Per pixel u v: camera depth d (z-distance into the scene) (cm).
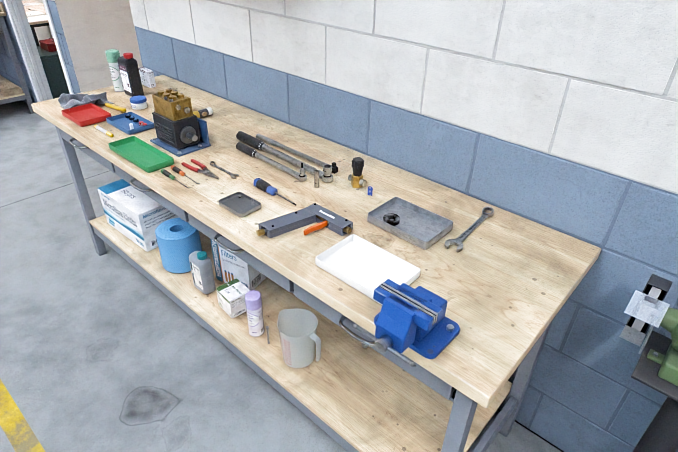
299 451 178.1
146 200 237.3
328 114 193.0
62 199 324.7
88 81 366.5
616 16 113.6
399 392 172.2
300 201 156.0
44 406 191.0
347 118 186.8
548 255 134.8
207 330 206.2
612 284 141.2
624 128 122.3
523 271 128.4
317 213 144.8
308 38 183.6
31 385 199.1
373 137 181.6
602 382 156.9
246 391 199.7
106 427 184.1
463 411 110.5
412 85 160.4
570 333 157.6
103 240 259.0
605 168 129.4
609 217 133.9
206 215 147.5
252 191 160.7
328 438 182.9
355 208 153.3
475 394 96.8
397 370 180.5
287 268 127.0
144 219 229.3
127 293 248.0
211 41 226.4
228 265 212.0
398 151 176.0
